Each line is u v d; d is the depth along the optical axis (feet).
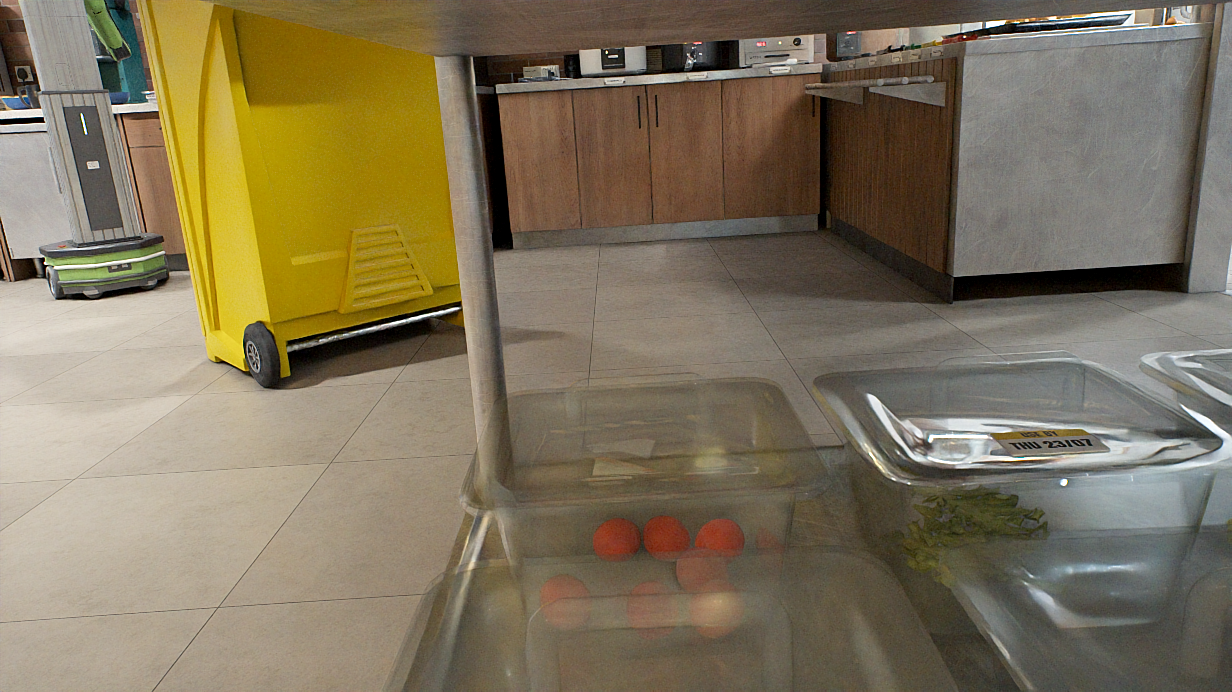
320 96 8.522
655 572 1.710
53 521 6.087
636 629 1.465
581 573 1.724
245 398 8.470
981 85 9.657
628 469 2.129
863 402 7.330
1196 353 8.052
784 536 1.817
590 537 1.862
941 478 2.037
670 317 10.516
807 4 1.161
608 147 15.520
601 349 9.356
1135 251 10.153
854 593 1.601
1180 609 1.506
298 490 6.310
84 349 10.746
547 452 6.697
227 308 9.330
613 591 1.654
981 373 7.864
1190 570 1.618
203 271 9.437
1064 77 9.640
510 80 16.109
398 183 9.244
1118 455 2.102
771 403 7.438
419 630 4.524
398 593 4.882
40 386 9.309
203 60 8.061
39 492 6.589
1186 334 8.622
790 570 1.688
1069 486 1.963
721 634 1.458
